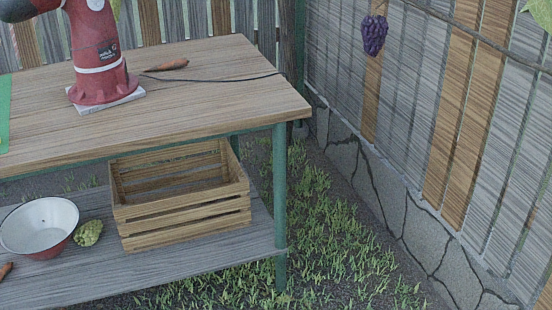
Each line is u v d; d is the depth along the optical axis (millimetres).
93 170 2242
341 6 1884
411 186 1680
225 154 1714
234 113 1161
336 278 1670
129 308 1534
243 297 1594
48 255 1382
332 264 1715
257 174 2222
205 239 1530
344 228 1900
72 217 1518
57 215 1552
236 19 2183
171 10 2042
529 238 1125
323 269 1708
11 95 1283
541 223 1076
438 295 1588
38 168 995
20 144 1040
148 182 1678
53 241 1493
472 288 1396
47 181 2158
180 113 1163
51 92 1296
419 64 1460
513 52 1059
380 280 1640
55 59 1948
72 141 1051
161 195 1709
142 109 1184
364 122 1898
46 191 2090
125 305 1544
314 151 2393
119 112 1172
